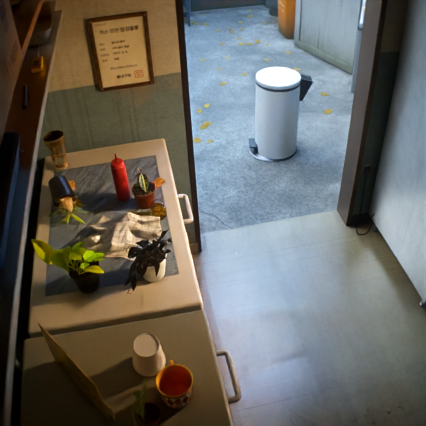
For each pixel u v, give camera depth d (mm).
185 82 2117
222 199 3169
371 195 2831
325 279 2630
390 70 2299
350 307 2478
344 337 2340
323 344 2315
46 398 1204
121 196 1835
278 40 5203
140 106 2146
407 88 2202
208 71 4631
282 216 3029
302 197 3163
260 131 3382
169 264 1603
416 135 2201
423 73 2044
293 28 5141
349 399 2083
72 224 1763
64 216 1782
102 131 2183
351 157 2704
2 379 575
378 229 2893
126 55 1972
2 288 692
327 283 2608
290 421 2018
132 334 1361
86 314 1452
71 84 2003
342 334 2354
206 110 4052
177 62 2050
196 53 4976
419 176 2236
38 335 1419
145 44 1960
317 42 4757
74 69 1964
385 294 2532
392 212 2567
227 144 3653
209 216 3048
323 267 2698
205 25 5617
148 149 2121
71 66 1952
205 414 1171
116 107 2122
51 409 1180
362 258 2738
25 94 1145
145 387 1082
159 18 1907
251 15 5845
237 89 4327
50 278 1564
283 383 2163
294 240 2867
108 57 1959
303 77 3201
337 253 2775
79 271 1456
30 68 1291
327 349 2292
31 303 1486
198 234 2722
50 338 1155
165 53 2011
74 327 1429
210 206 3120
